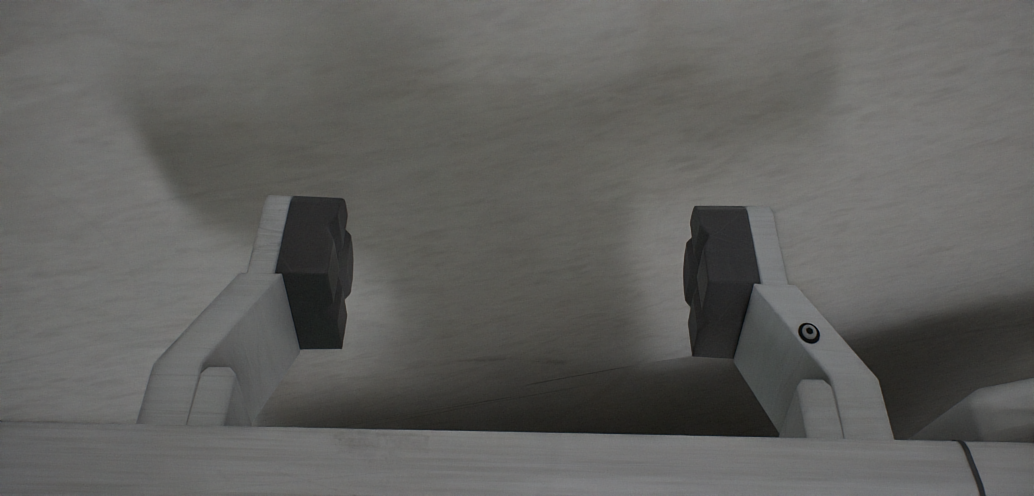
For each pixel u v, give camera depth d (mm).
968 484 116
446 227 297
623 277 361
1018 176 349
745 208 158
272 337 149
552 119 255
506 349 406
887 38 251
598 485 115
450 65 226
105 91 210
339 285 159
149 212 257
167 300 304
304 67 216
